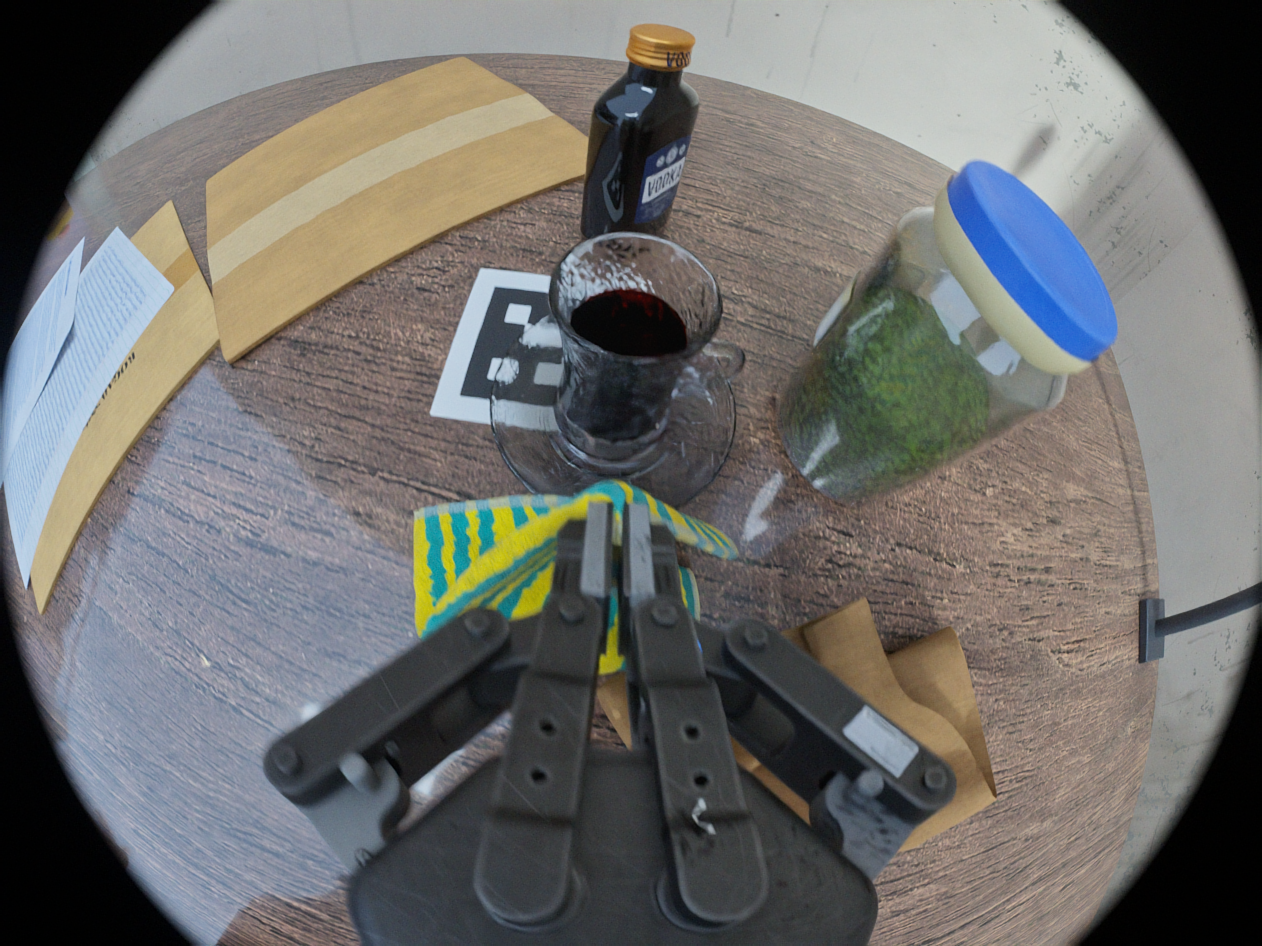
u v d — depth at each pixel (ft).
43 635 0.441
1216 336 0.918
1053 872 0.597
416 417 0.772
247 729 0.559
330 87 1.115
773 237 1.020
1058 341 0.354
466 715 0.317
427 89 1.091
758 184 1.086
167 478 0.658
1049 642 0.798
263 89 1.130
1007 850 0.628
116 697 0.488
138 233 0.817
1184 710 0.895
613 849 0.199
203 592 0.615
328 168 0.919
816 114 1.306
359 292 0.836
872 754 0.244
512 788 0.205
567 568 0.390
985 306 0.395
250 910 0.415
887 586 0.788
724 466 0.816
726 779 0.219
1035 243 0.352
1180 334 1.200
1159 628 0.798
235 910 0.401
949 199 0.402
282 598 0.644
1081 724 0.741
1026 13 0.613
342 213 0.881
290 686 0.602
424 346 0.815
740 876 0.167
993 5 0.672
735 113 1.213
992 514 0.872
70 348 0.664
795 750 0.286
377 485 0.727
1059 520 0.904
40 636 0.435
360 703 0.245
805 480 0.829
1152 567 0.936
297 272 0.816
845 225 1.085
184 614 0.593
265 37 0.958
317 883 0.487
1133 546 0.939
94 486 0.595
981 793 0.438
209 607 0.609
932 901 0.587
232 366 0.750
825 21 1.053
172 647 0.567
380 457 0.742
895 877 0.609
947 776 0.225
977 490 0.884
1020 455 0.939
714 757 0.230
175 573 0.611
